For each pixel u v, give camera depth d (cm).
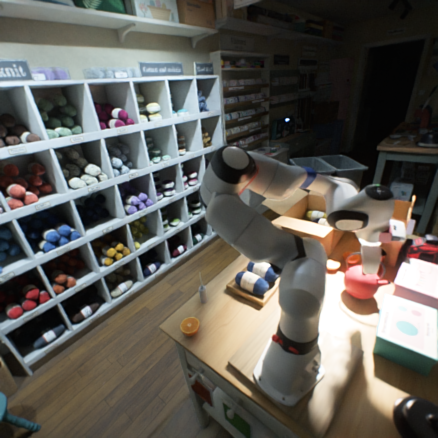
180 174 224.1
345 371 74.4
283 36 345.1
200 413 123.9
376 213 69.8
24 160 162.7
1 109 148.3
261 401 70.7
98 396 150.8
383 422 64.2
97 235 177.0
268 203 140.0
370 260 78.1
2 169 144.7
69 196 156.4
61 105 159.8
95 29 176.3
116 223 186.2
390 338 75.2
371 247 80.3
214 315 99.0
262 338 86.4
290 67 395.2
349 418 65.5
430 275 96.8
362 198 70.1
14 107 150.1
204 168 246.0
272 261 66.6
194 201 261.4
